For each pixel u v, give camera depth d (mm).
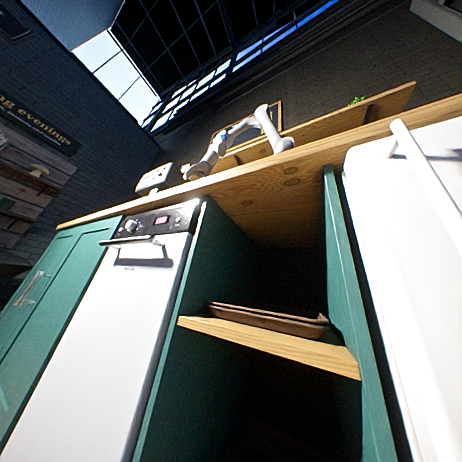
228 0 3466
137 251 489
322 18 1822
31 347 535
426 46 1038
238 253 642
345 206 293
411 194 182
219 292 484
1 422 410
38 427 348
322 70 1497
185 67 5161
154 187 945
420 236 162
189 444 328
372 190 205
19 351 564
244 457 436
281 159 334
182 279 364
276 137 517
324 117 883
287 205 475
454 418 110
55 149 1638
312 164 324
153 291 372
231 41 3627
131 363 308
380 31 1347
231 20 3661
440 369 121
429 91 884
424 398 122
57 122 1668
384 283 167
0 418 421
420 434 128
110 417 277
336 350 221
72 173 1732
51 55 1667
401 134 179
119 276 473
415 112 240
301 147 322
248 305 613
